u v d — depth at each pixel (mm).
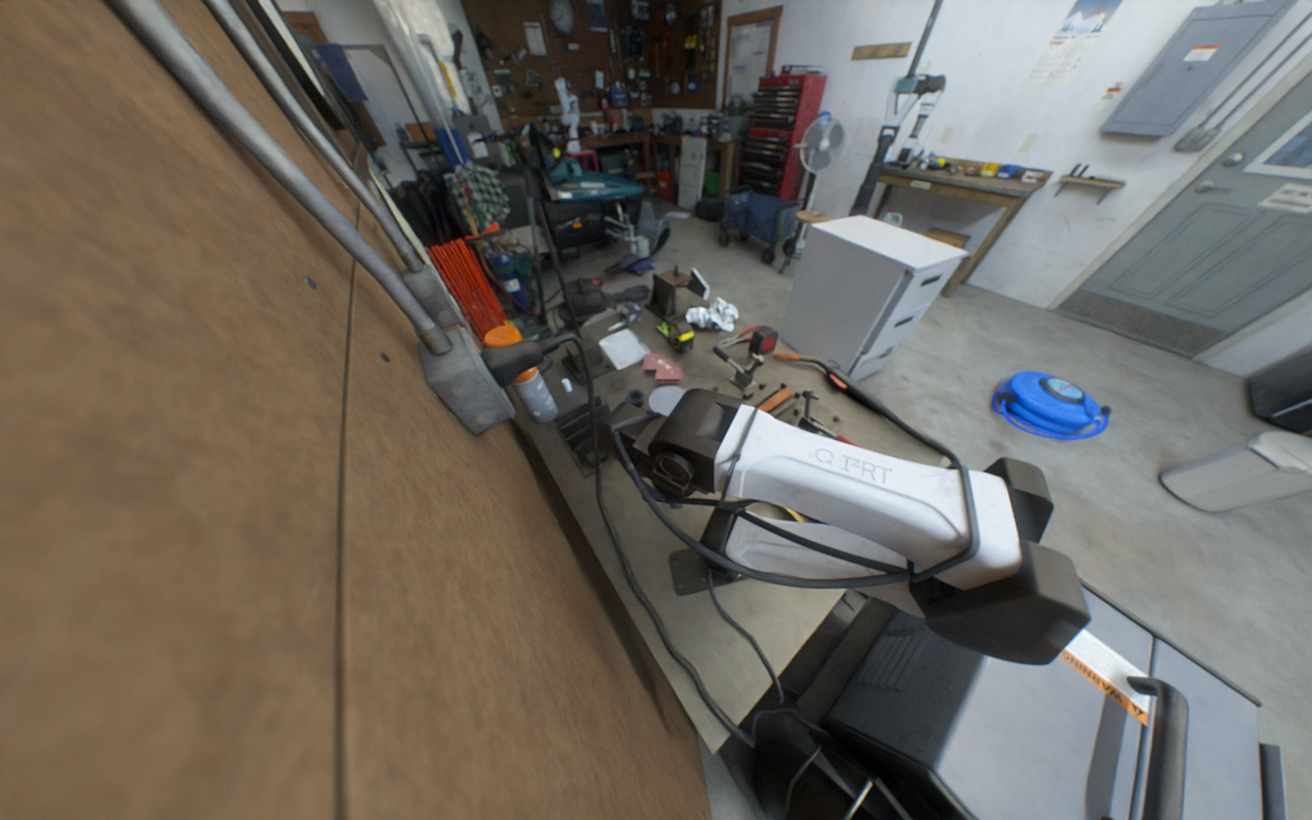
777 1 3009
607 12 3983
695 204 4331
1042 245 2424
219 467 74
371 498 124
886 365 2088
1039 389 1656
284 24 535
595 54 4190
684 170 4438
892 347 1844
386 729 77
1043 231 2383
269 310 125
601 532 527
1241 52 1450
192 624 54
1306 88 1415
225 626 59
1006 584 145
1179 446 1573
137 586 50
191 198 115
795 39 3059
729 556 354
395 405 196
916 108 2622
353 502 113
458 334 344
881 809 456
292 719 60
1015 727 348
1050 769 323
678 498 279
